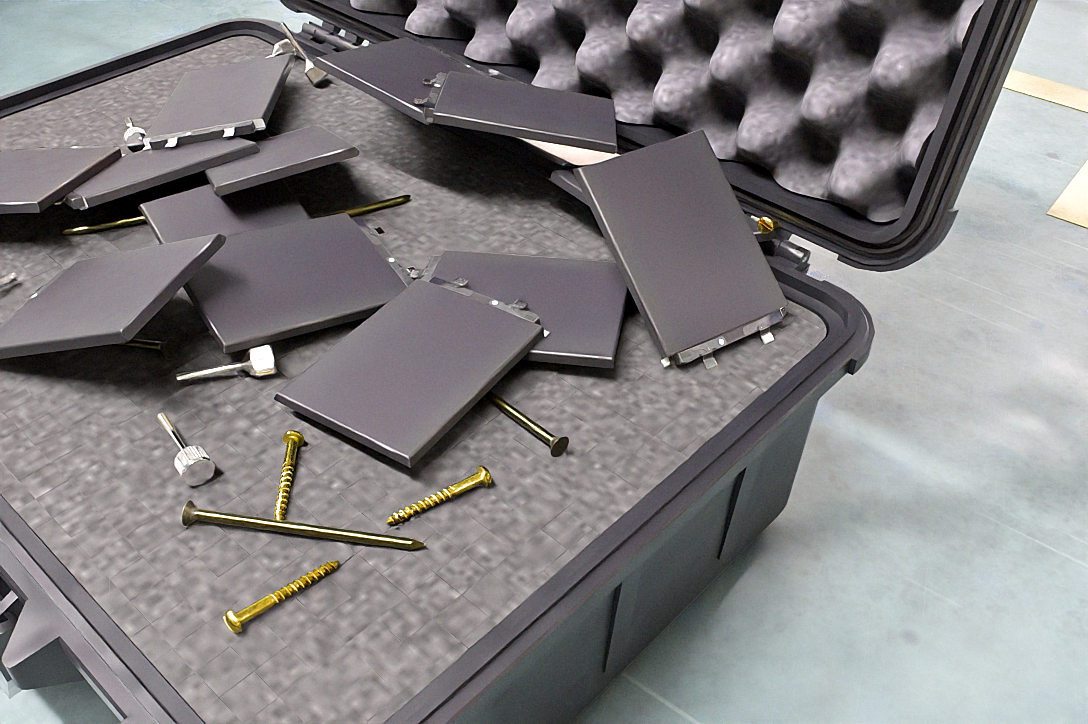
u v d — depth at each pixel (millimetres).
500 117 477
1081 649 462
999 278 675
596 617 378
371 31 621
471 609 330
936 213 430
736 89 474
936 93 427
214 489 367
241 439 386
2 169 503
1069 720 435
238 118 531
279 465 376
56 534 351
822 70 451
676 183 435
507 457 381
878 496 530
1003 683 448
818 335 436
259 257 441
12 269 466
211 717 300
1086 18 1003
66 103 587
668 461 380
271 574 339
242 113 535
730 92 484
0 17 975
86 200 467
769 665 454
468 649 319
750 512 462
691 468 376
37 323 405
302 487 368
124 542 348
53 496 364
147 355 422
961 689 446
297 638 321
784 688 445
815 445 557
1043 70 913
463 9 567
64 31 952
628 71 524
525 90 516
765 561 497
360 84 487
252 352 405
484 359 398
